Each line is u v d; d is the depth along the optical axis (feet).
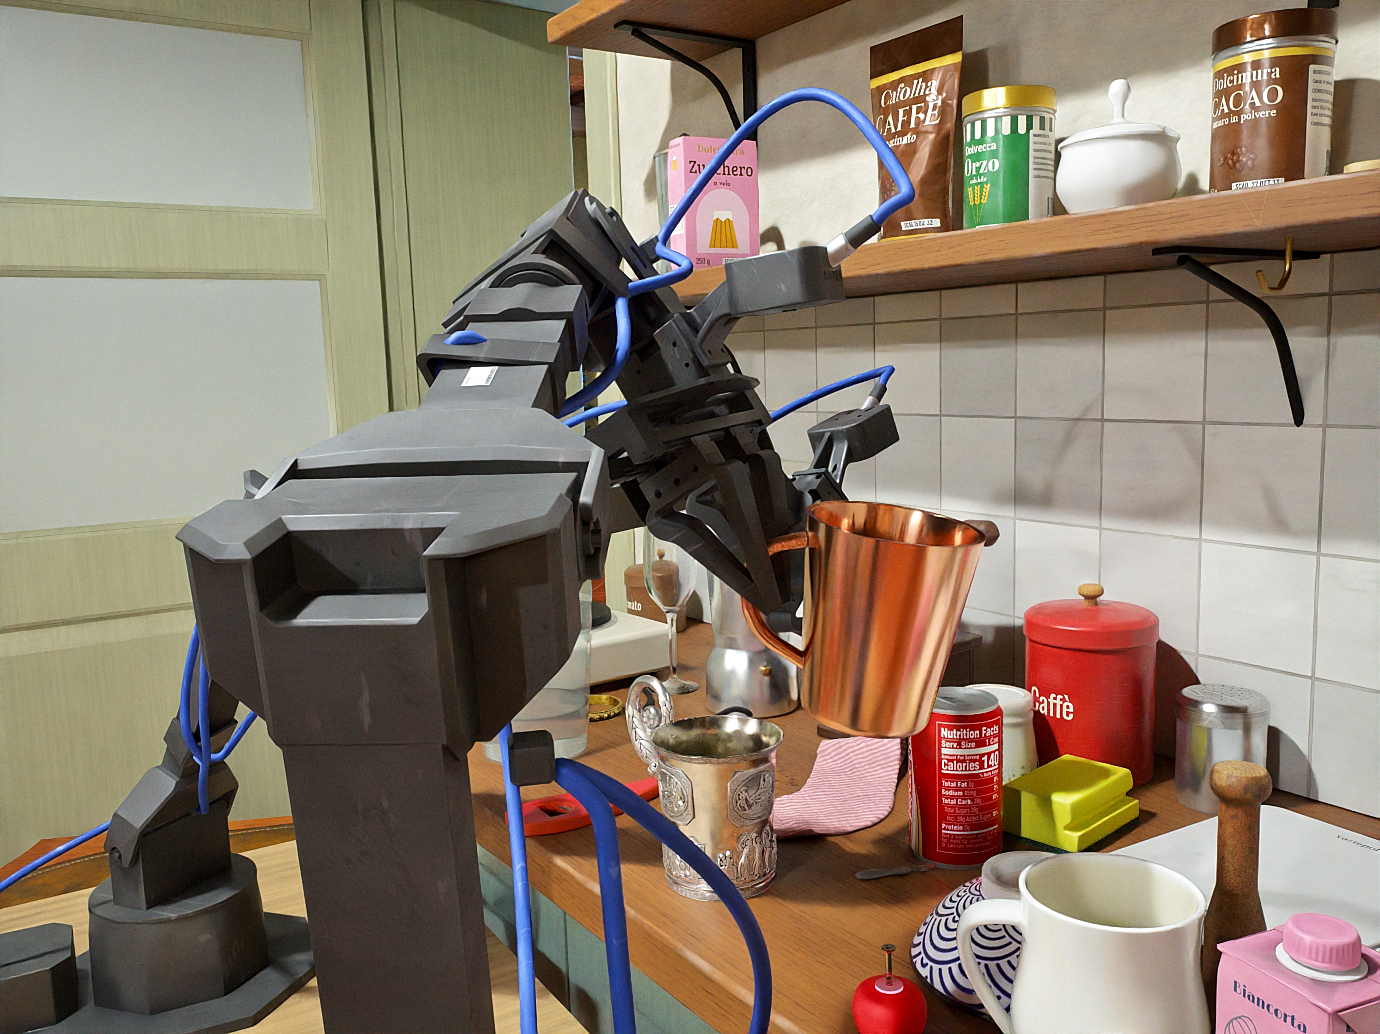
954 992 2.161
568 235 1.751
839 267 1.824
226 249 7.849
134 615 7.805
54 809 7.652
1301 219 2.273
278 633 0.909
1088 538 3.579
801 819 3.000
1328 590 2.988
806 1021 2.128
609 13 4.283
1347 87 2.867
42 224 7.272
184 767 2.909
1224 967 1.558
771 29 4.557
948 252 3.028
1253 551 3.143
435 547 0.885
